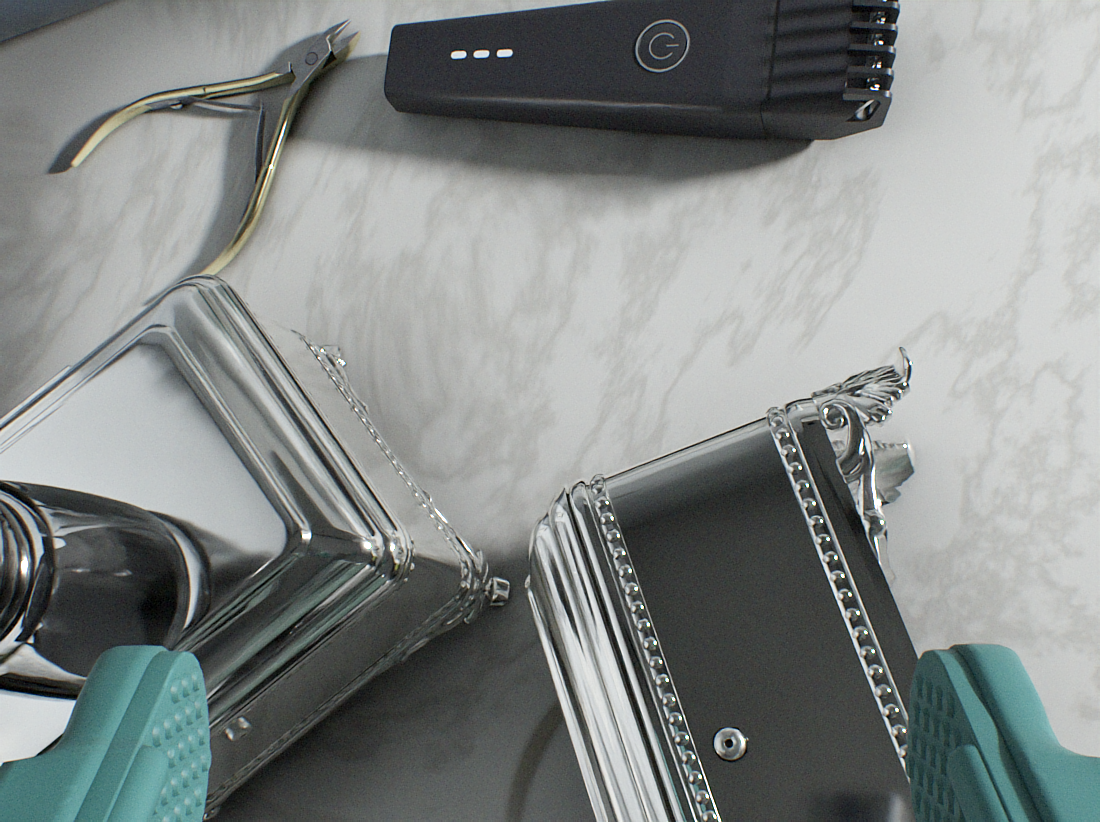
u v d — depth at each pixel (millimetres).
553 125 461
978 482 405
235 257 479
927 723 184
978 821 155
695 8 431
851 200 432
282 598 345
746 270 435
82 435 362
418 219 466
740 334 431
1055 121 422
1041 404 405
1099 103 420
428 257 462
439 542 393
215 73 497
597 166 454
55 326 490
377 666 402
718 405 428
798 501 313
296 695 381
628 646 313
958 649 183
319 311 467
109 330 485
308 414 365
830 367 422
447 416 448
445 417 448
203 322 368
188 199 488
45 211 501
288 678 362
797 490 313
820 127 425
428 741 427
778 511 314
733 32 425
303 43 491
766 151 442
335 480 354
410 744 428
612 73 434
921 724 186
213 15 502
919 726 189
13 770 160
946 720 176
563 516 324
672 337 436
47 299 493
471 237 460
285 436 356
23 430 366
